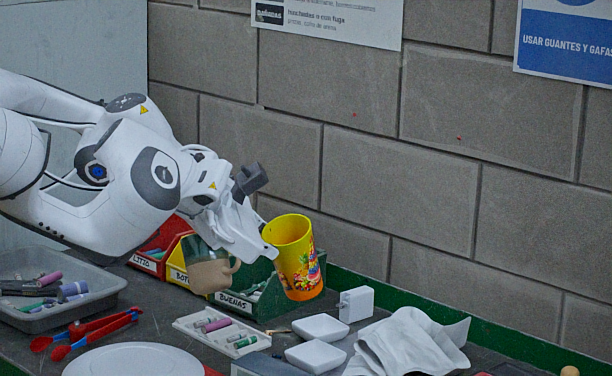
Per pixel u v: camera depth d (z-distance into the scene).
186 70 2.453
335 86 2.123
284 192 2.289
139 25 2.496
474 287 1.970
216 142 2.420
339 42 2.093
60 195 2.439
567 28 1.722
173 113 2.514
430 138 1.976
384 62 2.021
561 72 1.746
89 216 1.470
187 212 1.550
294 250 1.616
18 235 2.376
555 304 1.849
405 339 1.874
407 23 1.965
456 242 1.979
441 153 1.969
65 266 2.225
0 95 1.690
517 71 1.808
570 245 1.801
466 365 1.853
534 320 1.887
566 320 1.838
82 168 1.738
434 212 2.003
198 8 2.380
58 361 1.859
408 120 2.006
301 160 2.233
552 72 1.759
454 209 1.968
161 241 2.391
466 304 1.991
